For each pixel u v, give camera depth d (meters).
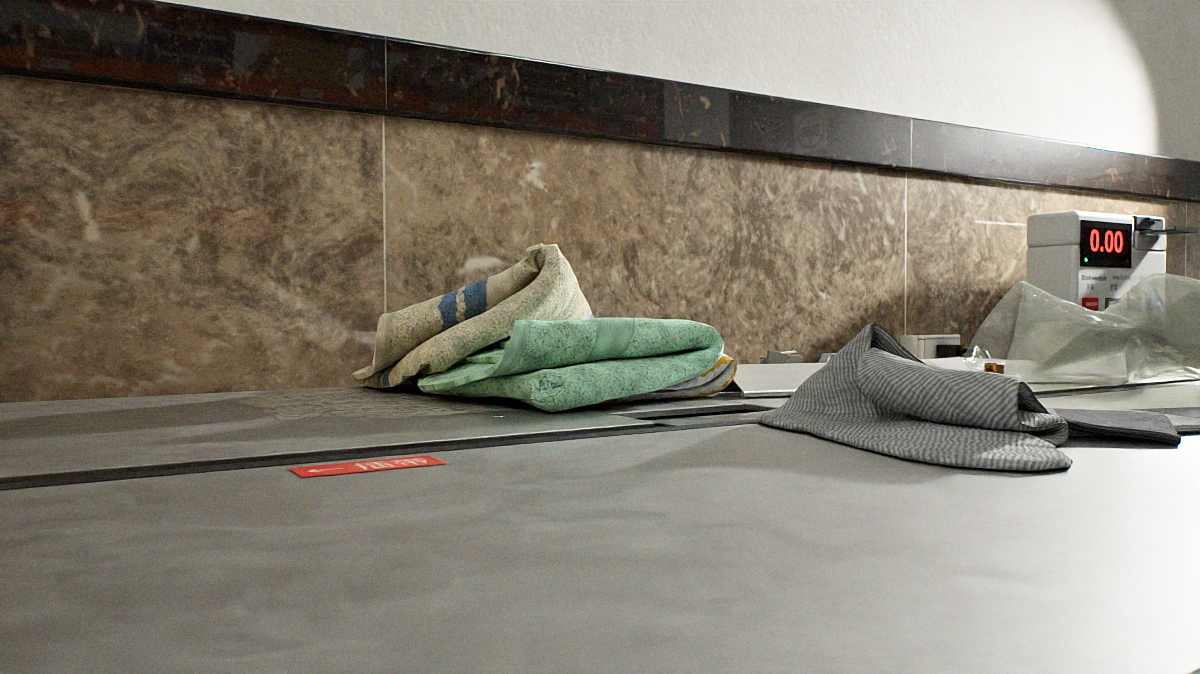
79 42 0.800
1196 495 0.262
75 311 0.812
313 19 0.932
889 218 1.347
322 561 0.197
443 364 0.524
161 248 0.846
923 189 1.383
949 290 1.420
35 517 0.239
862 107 1.341
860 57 1.336
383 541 0.213
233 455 0.340
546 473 0.300
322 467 0.312
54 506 0.253
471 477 0.294
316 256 0.919
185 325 0.858
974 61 1.469
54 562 0.197
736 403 0.519
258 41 0.877
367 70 0.932
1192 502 0.252
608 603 0.168
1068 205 1.575
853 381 0.418
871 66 1.348
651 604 0.167
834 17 1.307
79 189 0.811
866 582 0.180
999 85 1.503
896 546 0.207
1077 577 0.183
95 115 0.816
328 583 0.181
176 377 0.855
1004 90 1.510
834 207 1.288
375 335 0.952
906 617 0.160
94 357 0.820
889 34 1.366
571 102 1.055
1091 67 1.635
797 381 0.565
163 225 0.847
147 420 0.449
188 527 0.228
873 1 1.347
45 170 0.798
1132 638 0.149
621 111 1.090
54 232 0.802
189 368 0.861
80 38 0.800
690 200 1.158
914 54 1.395
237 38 0.867
